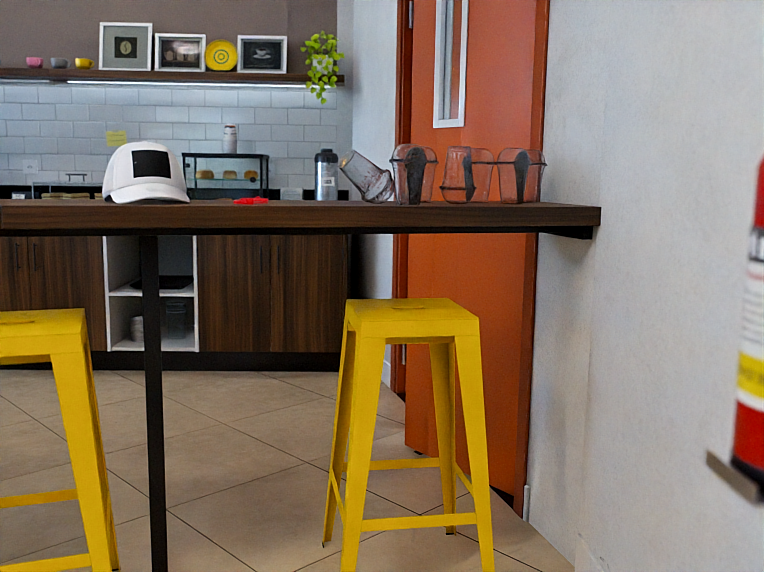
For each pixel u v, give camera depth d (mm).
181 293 4042
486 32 2496
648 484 1615
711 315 1338
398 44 3561
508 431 2567
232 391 3781
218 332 4081
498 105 2480
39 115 4468
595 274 1986
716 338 1319
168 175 1755
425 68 2752
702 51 1384
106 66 4336
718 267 1314
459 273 2697
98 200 1852
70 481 2666
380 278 4031
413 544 2253
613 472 1833
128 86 4459
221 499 2540
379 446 3054
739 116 1248
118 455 2915
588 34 1991
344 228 1916
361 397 1812
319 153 4236
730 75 1279
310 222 1738
